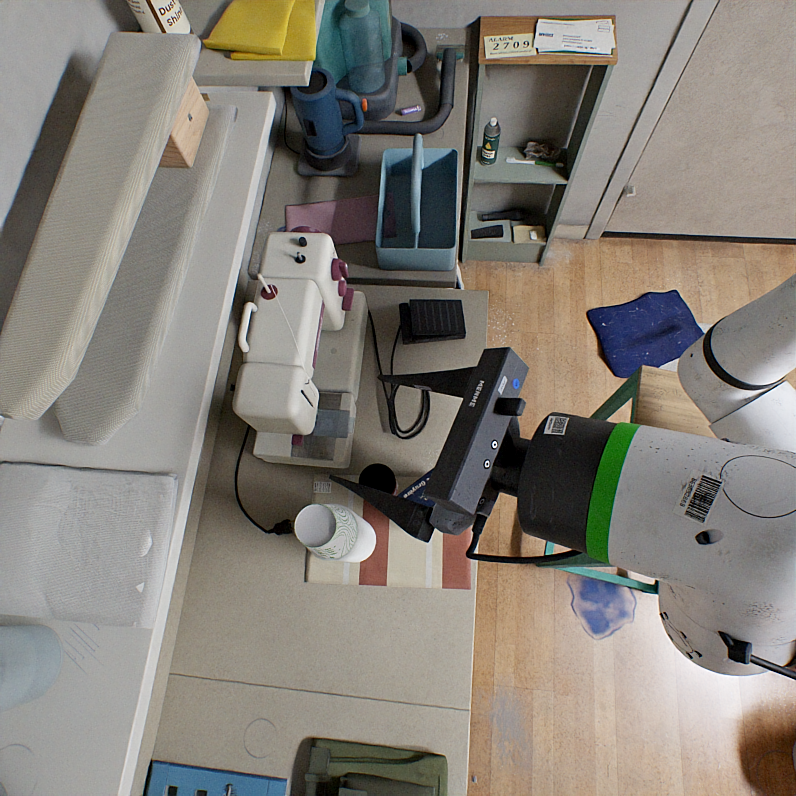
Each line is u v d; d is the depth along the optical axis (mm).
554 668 1669
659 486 314
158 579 473
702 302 2035
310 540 625
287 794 826
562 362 1997
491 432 363
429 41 1356
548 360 2004
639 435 343
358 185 1222
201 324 561
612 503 327
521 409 355
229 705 873
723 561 293
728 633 341
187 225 578
